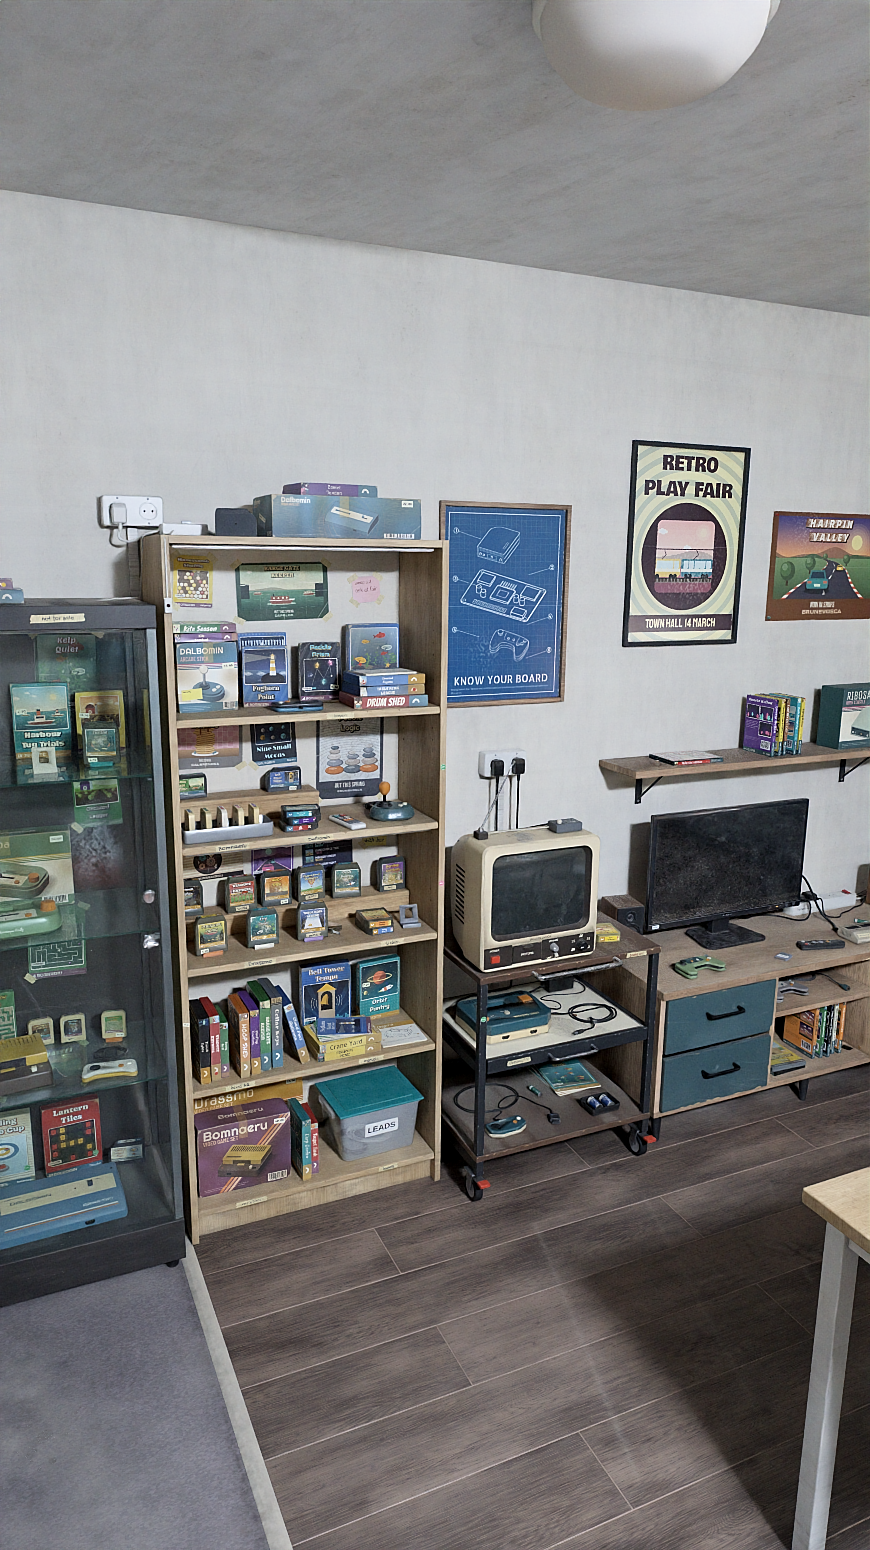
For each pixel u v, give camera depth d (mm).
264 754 2748
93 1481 1964
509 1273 2548
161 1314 2397
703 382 3129
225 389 2549
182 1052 2537
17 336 2336
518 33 1561
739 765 3231
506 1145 2829
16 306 2323
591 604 3122
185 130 1936
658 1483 1975
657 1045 3009
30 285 2326
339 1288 2489
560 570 3050
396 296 2681
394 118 1871
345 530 2460
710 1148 3100
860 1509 1926
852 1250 1669
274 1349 2296
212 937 2572
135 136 1967
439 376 2774
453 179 2170
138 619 2189
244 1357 2272
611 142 1966
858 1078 3530
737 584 3322
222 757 2702
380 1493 1947
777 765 3573
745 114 1835
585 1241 2671
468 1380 2216
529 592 3021
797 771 3618
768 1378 2232
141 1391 2176
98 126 1922
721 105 1800
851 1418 2131
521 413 2897
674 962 3189
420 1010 2914
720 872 3330
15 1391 2172
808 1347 2321
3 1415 2111
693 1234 2704
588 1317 2404
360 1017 2848
